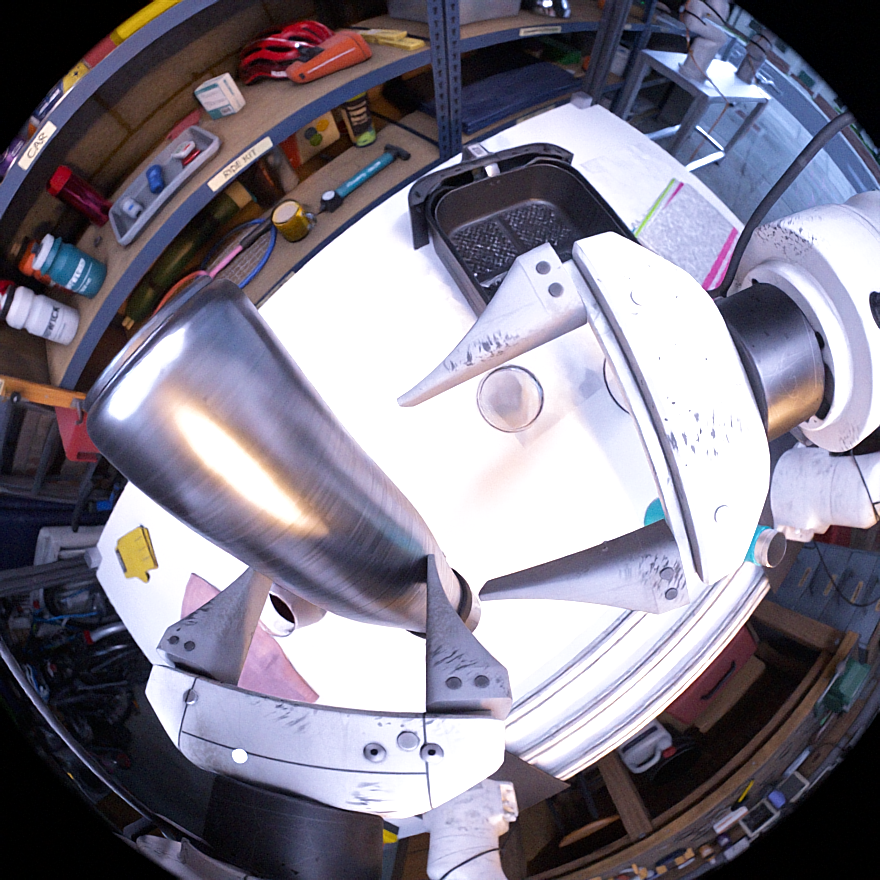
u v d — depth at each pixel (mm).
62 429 507
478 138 800
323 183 799
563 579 111
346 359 509
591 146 528
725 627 428
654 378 86
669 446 89
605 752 403
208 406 74
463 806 336
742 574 448
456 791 59
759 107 644
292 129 436
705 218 479
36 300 269
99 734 748
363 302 516
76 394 437
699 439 82
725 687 785
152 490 76
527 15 427
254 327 89
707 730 701
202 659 85
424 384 127
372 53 393
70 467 898
